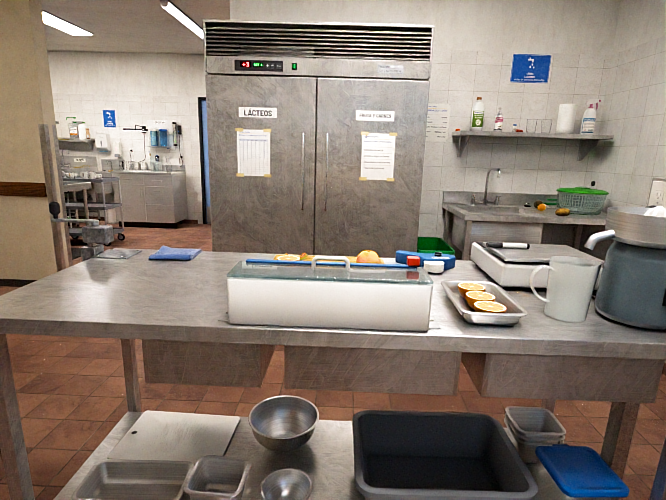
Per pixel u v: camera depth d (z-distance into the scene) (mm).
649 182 2793
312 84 2573
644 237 946
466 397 2288
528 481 1217
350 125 2625
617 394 1043
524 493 1172
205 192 7189
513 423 1491
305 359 1042
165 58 6645
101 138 6855
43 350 2658
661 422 2115
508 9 3184
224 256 1555
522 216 2860
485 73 3296
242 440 1573
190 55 6625
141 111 6846
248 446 1542
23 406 2085
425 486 1375
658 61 2744
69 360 2546
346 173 2695
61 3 4406
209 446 1518
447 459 1501
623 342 925
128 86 6759
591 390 1042
